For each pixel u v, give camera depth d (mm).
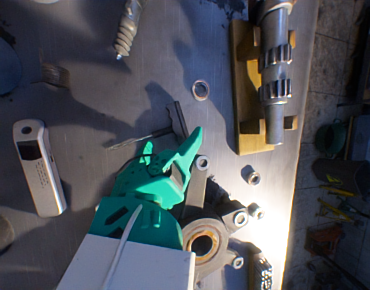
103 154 180
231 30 196
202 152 219
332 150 1552
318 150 1576
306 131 1482
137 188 100
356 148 1550
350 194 1471
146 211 89
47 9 146
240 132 219
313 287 1959
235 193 248
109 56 167
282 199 283
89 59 162
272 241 293
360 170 1345
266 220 279
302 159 1527
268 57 167
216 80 208
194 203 190
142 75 179
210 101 210
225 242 201
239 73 204
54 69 137
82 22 155
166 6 176
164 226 89
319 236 1631
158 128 195
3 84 137
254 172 243
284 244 305
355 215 1774
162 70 185
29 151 146
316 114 1486
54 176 160
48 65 135
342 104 1504
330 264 1992
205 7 188
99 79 167
